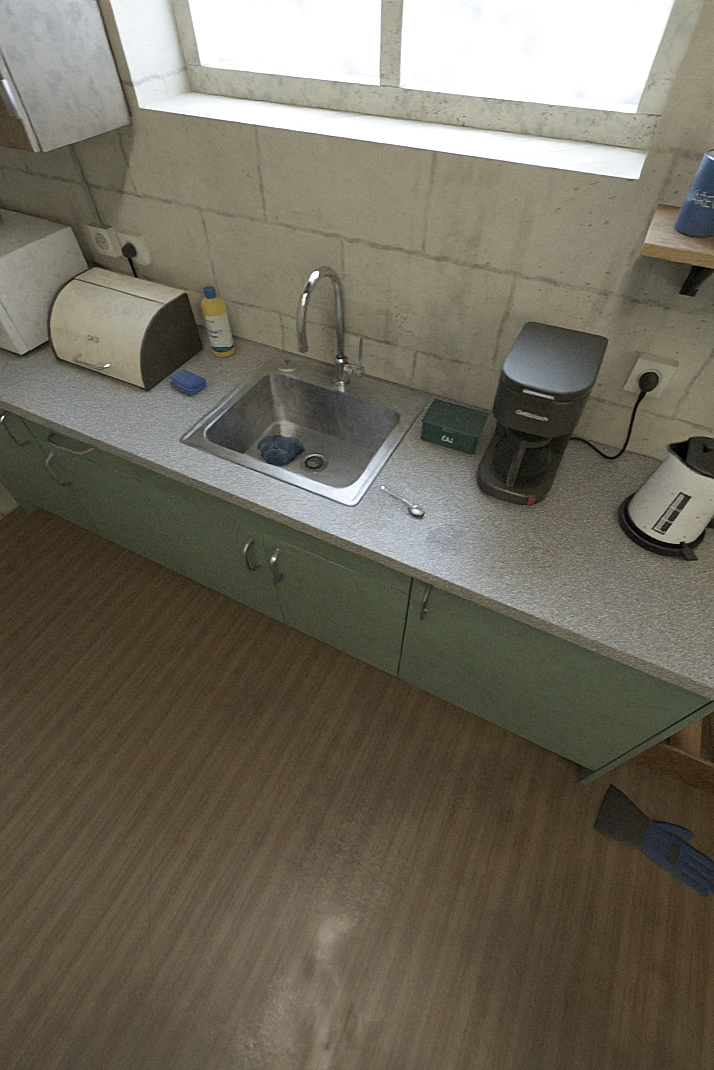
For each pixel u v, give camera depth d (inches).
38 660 72.72
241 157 47.05
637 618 38.35
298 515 44.89
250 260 54.92
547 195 38.20
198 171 50.11
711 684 35.06
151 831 59.17
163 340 55.77
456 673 55.87
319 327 57.18
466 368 52.25
